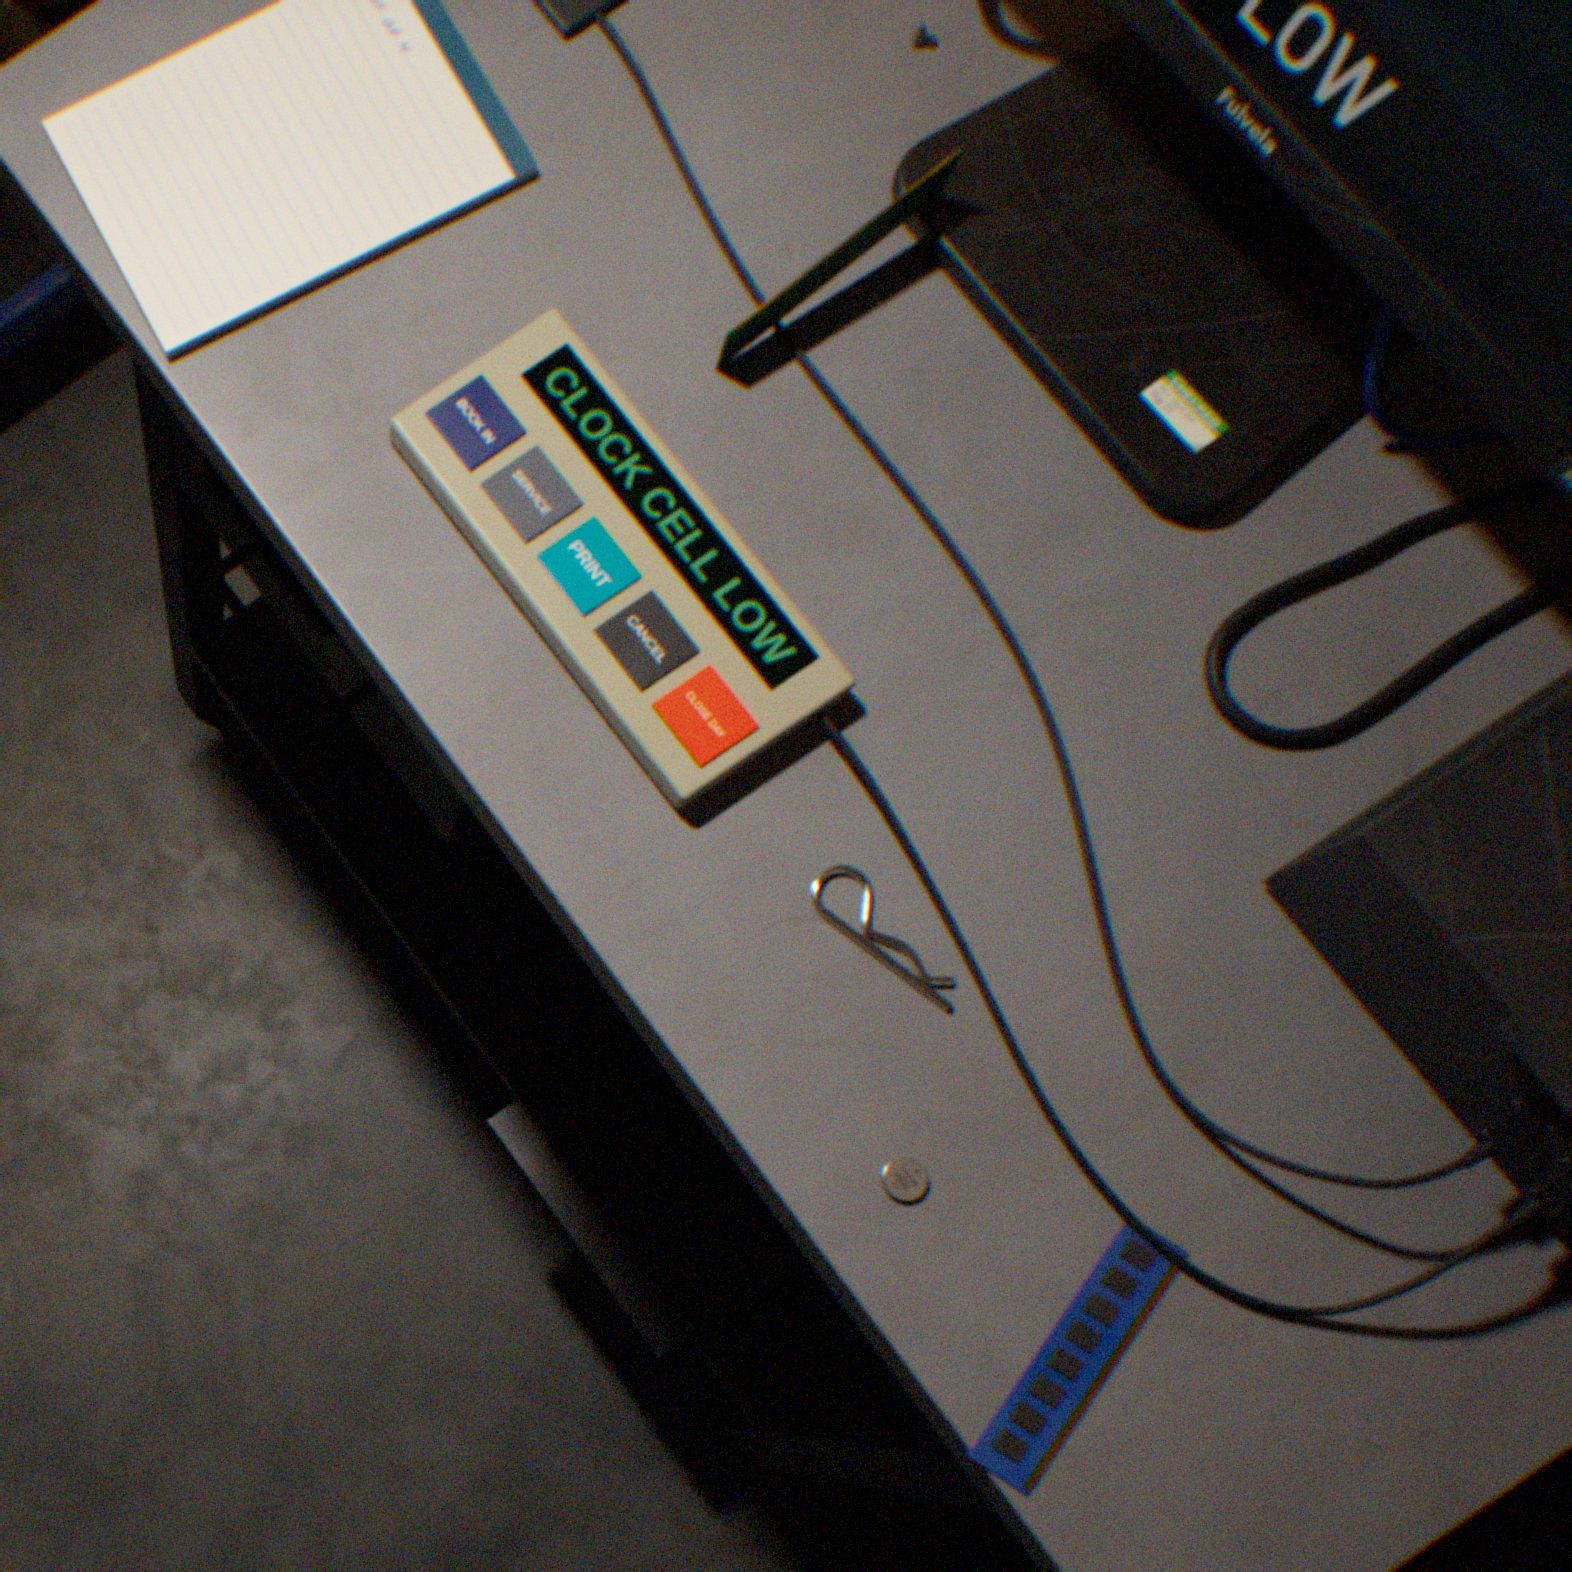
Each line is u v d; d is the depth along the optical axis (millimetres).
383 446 766
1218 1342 683
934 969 713
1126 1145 697
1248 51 625
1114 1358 684
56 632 1563
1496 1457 669
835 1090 710
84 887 1526
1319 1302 682
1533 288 586
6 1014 1515
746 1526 1403
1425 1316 679
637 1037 1200
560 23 782
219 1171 1480
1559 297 580
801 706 715
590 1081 1199
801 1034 714
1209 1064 699
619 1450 1420
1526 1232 680
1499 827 637
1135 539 733
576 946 746
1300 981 701
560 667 745
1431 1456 671
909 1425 1018
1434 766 688
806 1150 707
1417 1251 682
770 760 732
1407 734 712
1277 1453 676
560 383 744
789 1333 1258
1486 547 720
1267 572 726
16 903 1529
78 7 1350
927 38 768
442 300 774
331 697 1356
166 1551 1438
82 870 1528
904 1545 1392
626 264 769
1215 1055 699
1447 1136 688
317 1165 1474
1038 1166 699
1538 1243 679
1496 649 714
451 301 773
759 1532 1402
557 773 738
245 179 782
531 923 1317
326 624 887
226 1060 1493
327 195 778
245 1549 1433
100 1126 1494
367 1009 1490
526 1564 1413
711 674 719
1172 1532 675
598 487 736
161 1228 1477
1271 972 702
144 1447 1452
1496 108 562
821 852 724
